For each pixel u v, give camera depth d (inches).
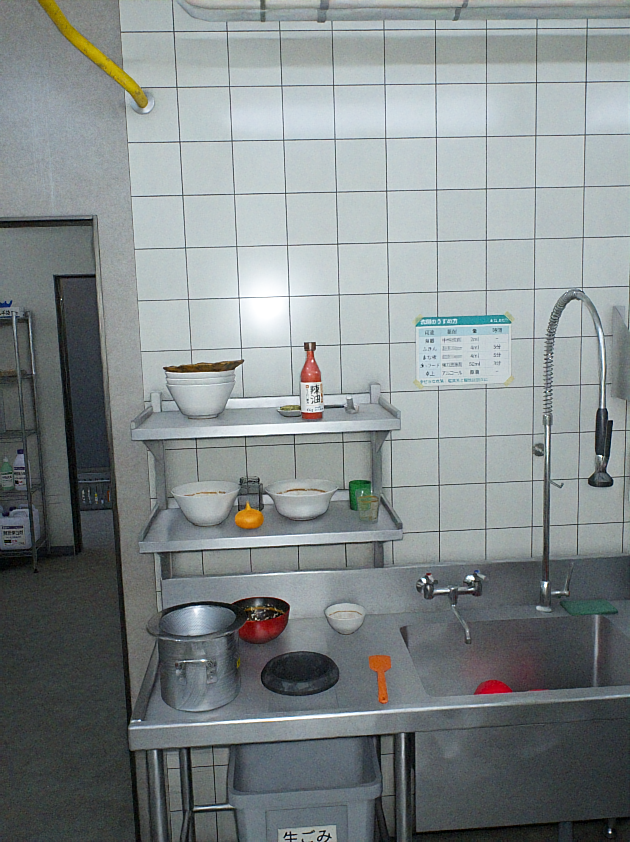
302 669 83.32
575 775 73.83
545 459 92.83
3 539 210.47
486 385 94.21
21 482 212.35
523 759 73.22
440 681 93.66
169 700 74.51
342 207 90.03
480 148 90.15
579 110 90.30
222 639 73.78
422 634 92.76
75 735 128.90
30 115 86.29
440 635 92.93
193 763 98.61
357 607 92.59
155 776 72.49
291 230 90.01
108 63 79.97
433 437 94.68
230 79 87.19
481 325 93.05
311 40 87.19
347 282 91.30
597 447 77.43
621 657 89.18
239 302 90.78
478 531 96.79
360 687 77.71
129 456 92.47
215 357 91.50
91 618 178.28
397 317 92.29
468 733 72.45
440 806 73.32
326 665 81.38
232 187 88.87
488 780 73.28
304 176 89.25
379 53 87.88
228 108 87.62
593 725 73.21
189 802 95.63
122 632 95.27
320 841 78.24
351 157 89.30
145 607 95.26
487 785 73.35
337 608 92.93
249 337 91.44
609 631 92.20
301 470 94.15
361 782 88.30
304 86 87.84
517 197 91.24
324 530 81.84
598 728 73.29
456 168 90.29
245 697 76.42
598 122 90.64
